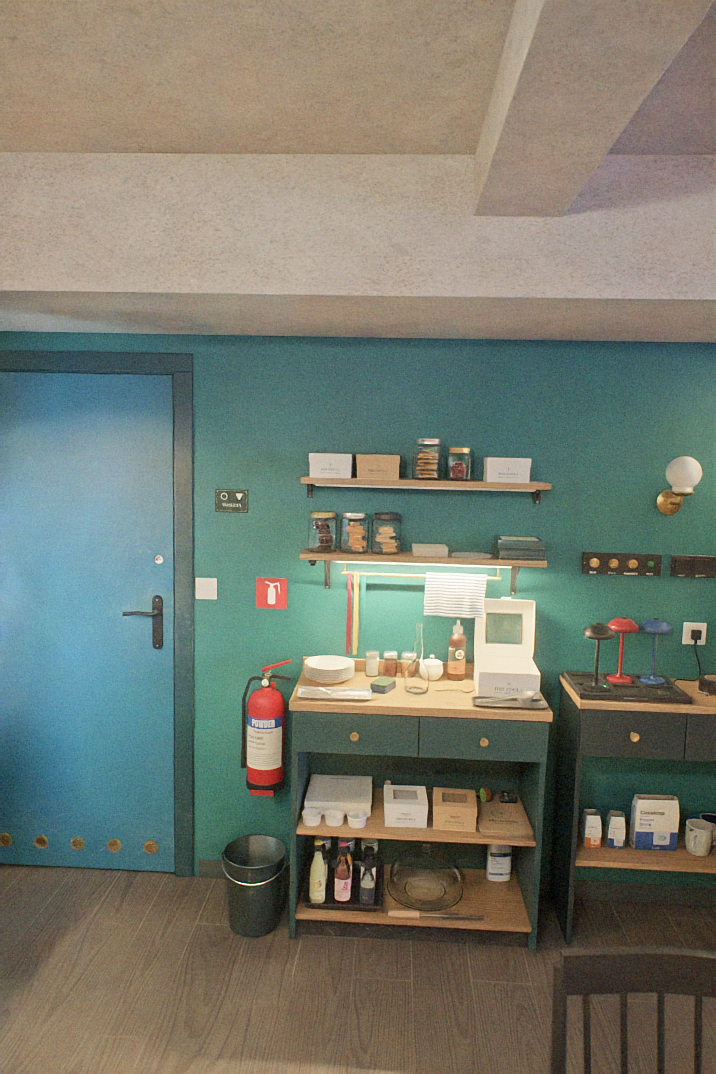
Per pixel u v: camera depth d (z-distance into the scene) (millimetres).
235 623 2961
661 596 2857
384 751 2575
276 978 2509
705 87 1615
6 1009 2348
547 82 1284
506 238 2017
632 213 1992
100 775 3068
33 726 3060
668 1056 2226
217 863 3070
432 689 2743
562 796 2836
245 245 2056
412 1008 2389
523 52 1214
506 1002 2425
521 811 2773
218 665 2985
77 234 2078
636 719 2593
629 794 2952
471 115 1771
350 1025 2313
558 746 2926
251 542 2921
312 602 2935
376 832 2642
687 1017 2383
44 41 1495
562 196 1844
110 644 3002
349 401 2838
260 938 2710
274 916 2743
